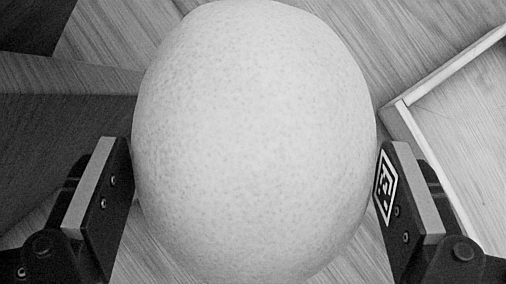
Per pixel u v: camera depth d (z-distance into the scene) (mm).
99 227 95
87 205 92
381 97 293
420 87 260
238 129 96
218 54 100
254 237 98
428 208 93
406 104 258
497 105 295
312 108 98
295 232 99
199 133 97
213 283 114
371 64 295
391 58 296
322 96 100
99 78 167
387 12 299
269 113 95
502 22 307
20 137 138
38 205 251
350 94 107
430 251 88
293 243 100
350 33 295
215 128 96
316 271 114
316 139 98
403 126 263
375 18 298
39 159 175
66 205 97
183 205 99
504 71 298
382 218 116
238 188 95
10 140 134
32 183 198
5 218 216
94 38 262
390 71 295
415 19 300
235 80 97
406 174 103
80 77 152
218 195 96
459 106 292
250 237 98
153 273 273
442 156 289
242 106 96
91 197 94
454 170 288
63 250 80
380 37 297
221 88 97
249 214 96
